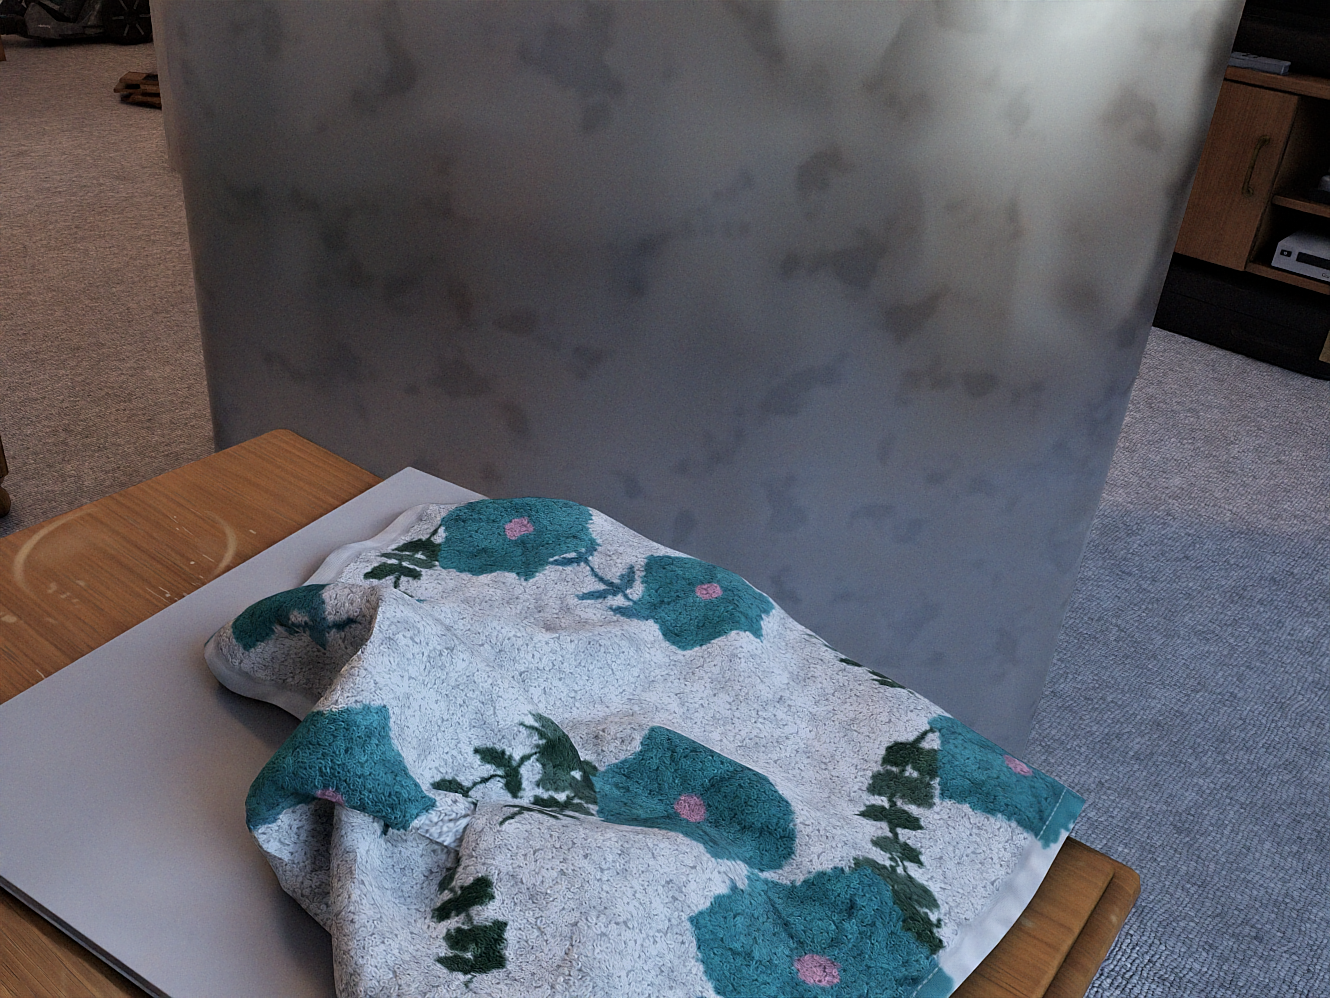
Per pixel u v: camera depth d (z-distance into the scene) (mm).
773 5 747
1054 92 776
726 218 817
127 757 430
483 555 544
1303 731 1252
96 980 359
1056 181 807
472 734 408
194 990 351
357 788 362
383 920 342
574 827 376
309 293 890
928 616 989
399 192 836
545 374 888
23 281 2051
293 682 455
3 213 2346
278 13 791
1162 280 872
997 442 909
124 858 391
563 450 918
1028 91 775
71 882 381
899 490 925
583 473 927
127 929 367
